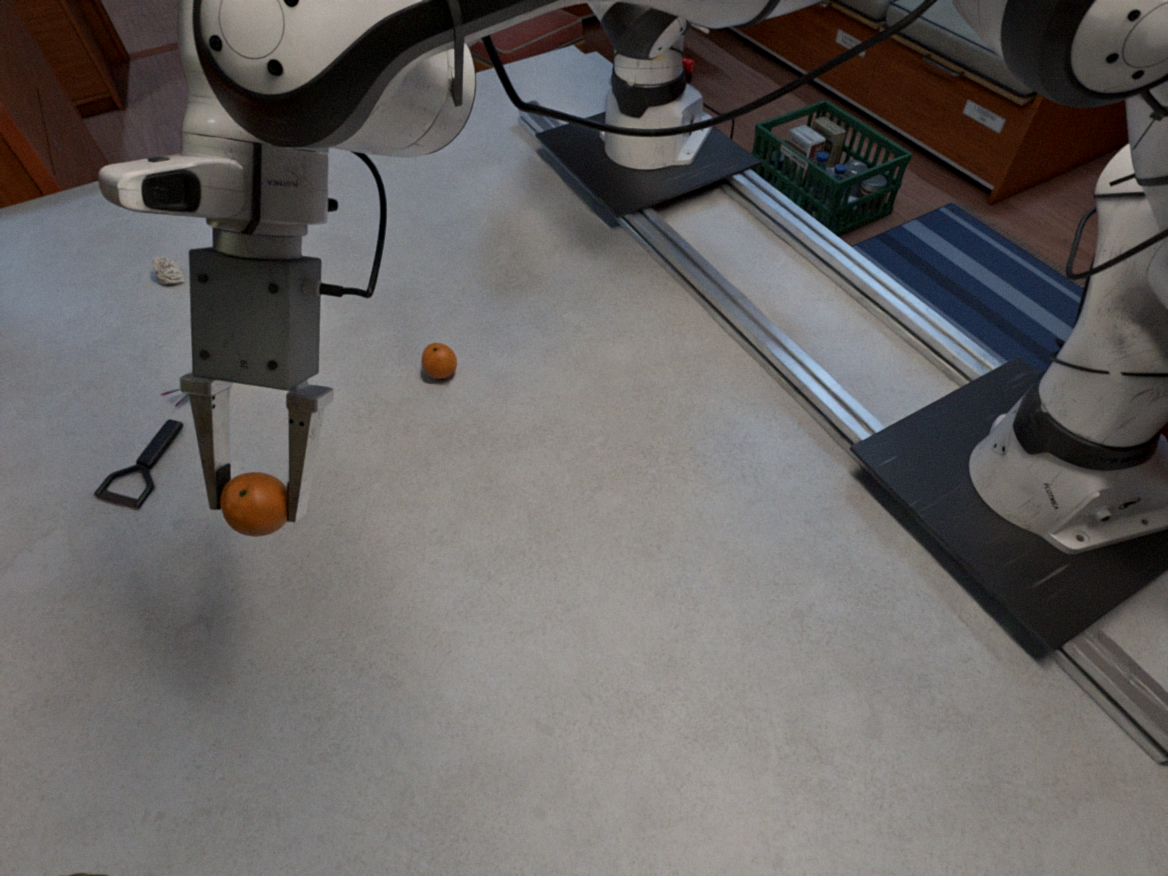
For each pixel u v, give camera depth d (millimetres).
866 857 651
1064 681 743
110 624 808
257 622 805
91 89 2873
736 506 883
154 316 1120
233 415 992
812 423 959
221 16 328
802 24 2827
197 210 437
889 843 658
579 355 1046
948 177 2539
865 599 804
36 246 1237
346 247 1215
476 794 691
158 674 771
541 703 743
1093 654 719
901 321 1036
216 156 438
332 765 711
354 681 761
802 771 697
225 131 434
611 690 749
